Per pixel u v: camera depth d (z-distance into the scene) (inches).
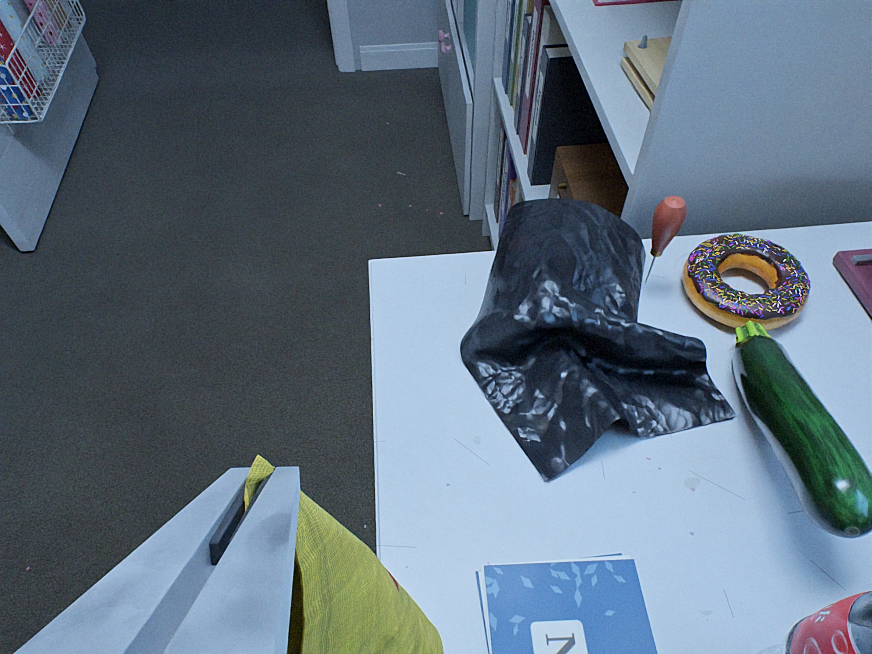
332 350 64.45
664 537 17.91
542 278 20.56
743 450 19.58
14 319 67.48
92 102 93.05
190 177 82.22
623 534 17.97
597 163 42.46
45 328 66.68
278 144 86.61
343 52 95.81
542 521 18.21
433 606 16.81
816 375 21.29
